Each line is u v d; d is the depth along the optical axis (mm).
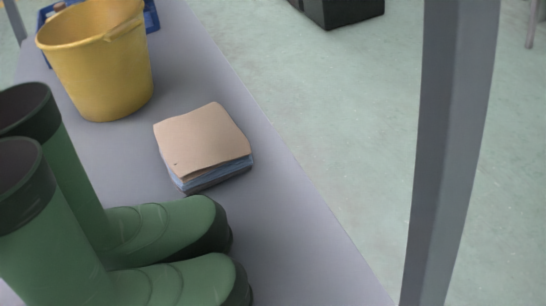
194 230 670
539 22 1536
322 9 1572
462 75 312
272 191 821
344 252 704
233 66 1524
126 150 963
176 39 1325
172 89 1119
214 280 595
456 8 280
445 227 418
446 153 355
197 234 668
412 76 1355
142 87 1055
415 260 471
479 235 903
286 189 820
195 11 1920
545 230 880
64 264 468
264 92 1385
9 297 704
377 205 1004
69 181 560
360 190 1043
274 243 735
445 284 490
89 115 1045
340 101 1303
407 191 1022
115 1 1080
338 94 1330
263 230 757
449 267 470
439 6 296
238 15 1826
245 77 1462
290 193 811
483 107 341
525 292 785
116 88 998
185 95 1090
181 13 1468
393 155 1114
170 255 667
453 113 331
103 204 849
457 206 405
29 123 486
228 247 713
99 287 525
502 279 817
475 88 325
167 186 864
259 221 773
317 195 800
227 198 822
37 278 455
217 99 1059
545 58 1357
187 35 1335
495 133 1123
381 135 1174
